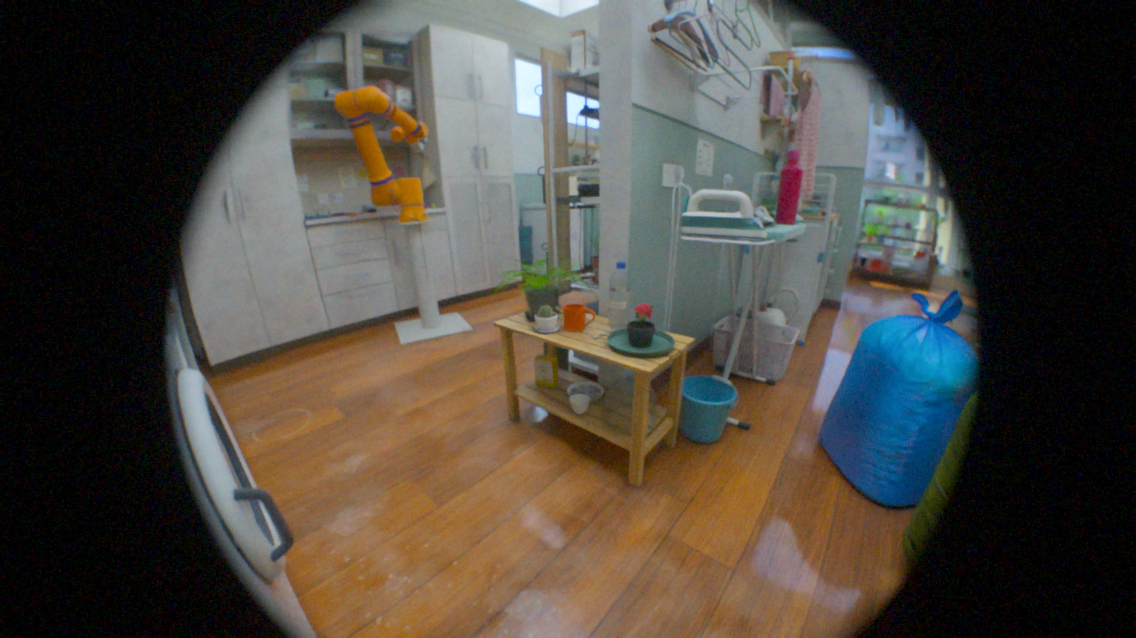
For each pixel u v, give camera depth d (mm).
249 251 1952
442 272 3056
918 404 873
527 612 790
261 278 2044
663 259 1479
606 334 1219
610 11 992
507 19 3194
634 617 773
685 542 961
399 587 837
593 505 1099
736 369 1840
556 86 1324
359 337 2527
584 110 1385
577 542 975
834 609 728
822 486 1115
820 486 1116
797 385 1752
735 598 797
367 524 1020
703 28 1100
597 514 1066
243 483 711
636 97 1080
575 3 3058
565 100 1378
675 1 1058
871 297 3321
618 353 1079
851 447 1104
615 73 1060
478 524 1035
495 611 791
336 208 2732
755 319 1500
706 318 2084
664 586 842
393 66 2456
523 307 3134
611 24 1007
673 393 1255
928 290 3574
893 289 3655
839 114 2439
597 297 3397
